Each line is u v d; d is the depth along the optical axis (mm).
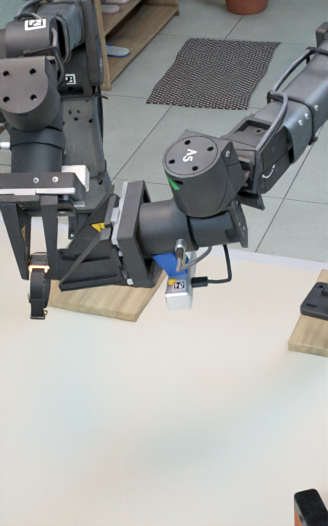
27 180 1130
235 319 1573
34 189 1123
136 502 1291
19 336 1587
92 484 1323
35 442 1395
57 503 1302
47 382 1493
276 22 4577
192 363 1499
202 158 1029
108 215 1099
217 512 1266
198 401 1432
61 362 1527
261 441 1358
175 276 1144
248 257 1709
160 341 1546
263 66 4202
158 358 1515
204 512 1268
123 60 4277
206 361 1499
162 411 1422
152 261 1133
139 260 1088
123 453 1363
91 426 1410
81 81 1420
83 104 1442
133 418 1416
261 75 4135
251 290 1629
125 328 1580
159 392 1454
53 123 1155
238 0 4631
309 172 3493
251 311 1586
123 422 1411
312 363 1475
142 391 1459
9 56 1163
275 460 1328
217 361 1497
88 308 1610
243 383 1453
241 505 1272
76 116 1462
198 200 1040
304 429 1369
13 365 1532
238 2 4638
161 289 1653
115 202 1117
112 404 1443
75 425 1415
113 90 4158
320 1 4730
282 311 1579
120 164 3657
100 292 1633
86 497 1306
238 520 1253
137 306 1594
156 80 4198
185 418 1406
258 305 1596
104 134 3854
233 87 4072
